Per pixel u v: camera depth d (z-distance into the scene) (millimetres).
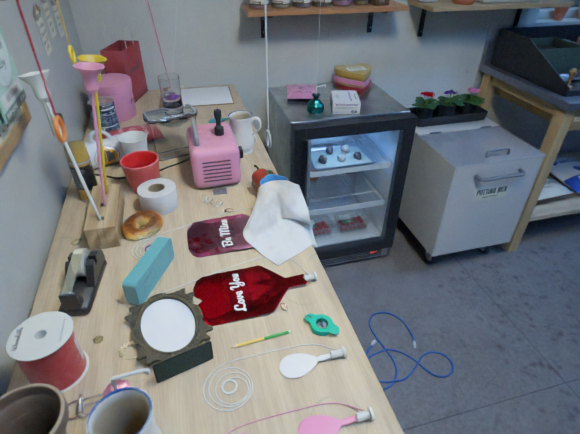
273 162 2206
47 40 1298
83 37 1766
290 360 750
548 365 1785
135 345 779
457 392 1678
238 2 1850
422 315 2002
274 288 891
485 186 1964
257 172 1171
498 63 2272
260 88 2098
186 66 1944
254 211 1043
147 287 872
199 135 1227
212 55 1947
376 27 2081
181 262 967
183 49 1898
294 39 2007
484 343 1874
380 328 1935
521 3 1973
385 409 684
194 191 1217
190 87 1955
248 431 651
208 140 1200
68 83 1485
